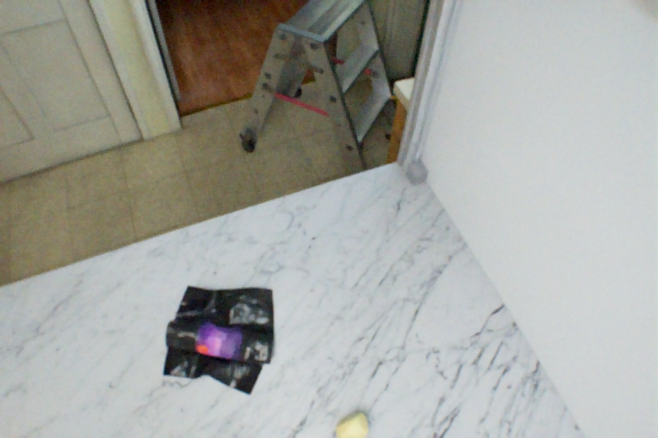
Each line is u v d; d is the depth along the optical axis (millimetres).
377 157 2309
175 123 2329
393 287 895
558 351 748
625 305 574
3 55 1676
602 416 676
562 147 607
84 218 2052
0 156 2027
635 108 476
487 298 885
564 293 693
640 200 507
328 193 1021
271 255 928
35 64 1772
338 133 1931
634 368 586
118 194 2136
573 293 672
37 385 758
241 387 774
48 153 2139
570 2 511
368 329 845
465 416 756
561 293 701
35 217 2047
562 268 682
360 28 1929
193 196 2140
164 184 2176
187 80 2621
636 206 515
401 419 753
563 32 538
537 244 727
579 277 650
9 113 1888
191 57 2749
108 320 835
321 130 2406
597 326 638
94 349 801
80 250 1955
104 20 1734
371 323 852
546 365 793
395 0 2210
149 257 916
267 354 789
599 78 510
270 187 2182
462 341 834
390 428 744
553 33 554
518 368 805
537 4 562
